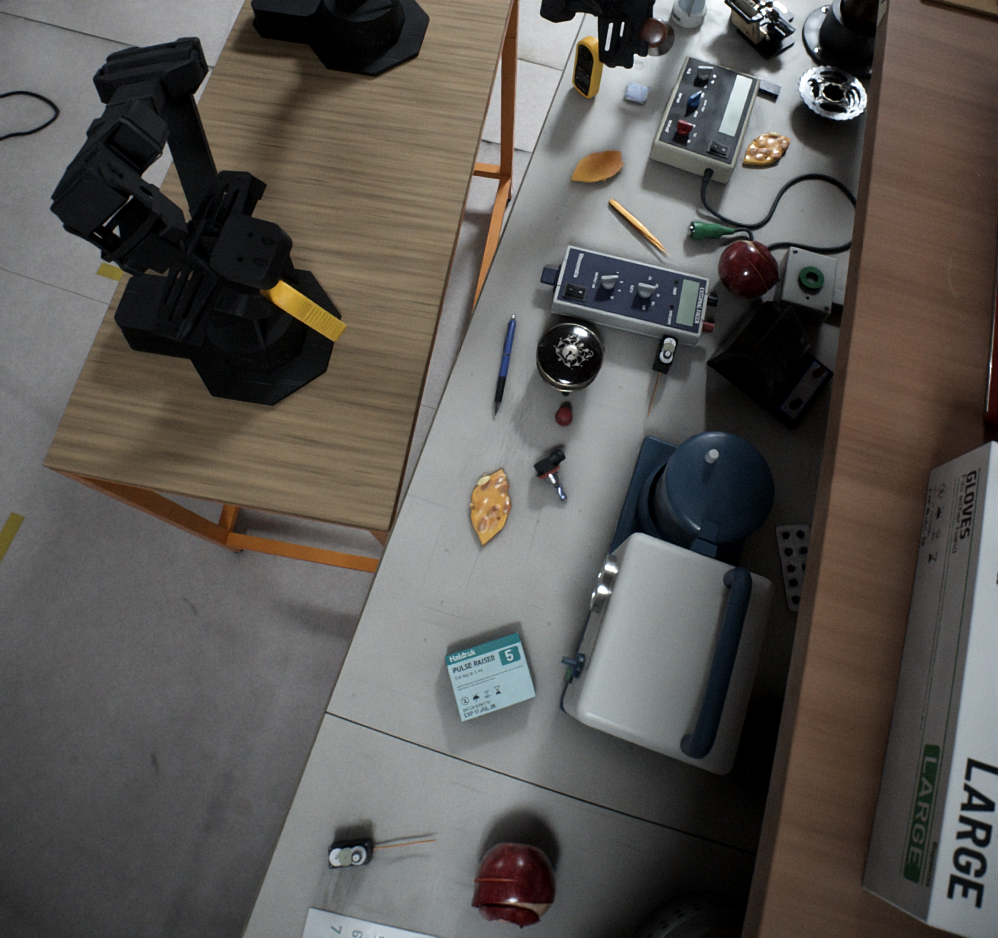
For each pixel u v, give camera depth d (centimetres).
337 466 103.6
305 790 81.7
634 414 102.4
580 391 103.6
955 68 59.1
